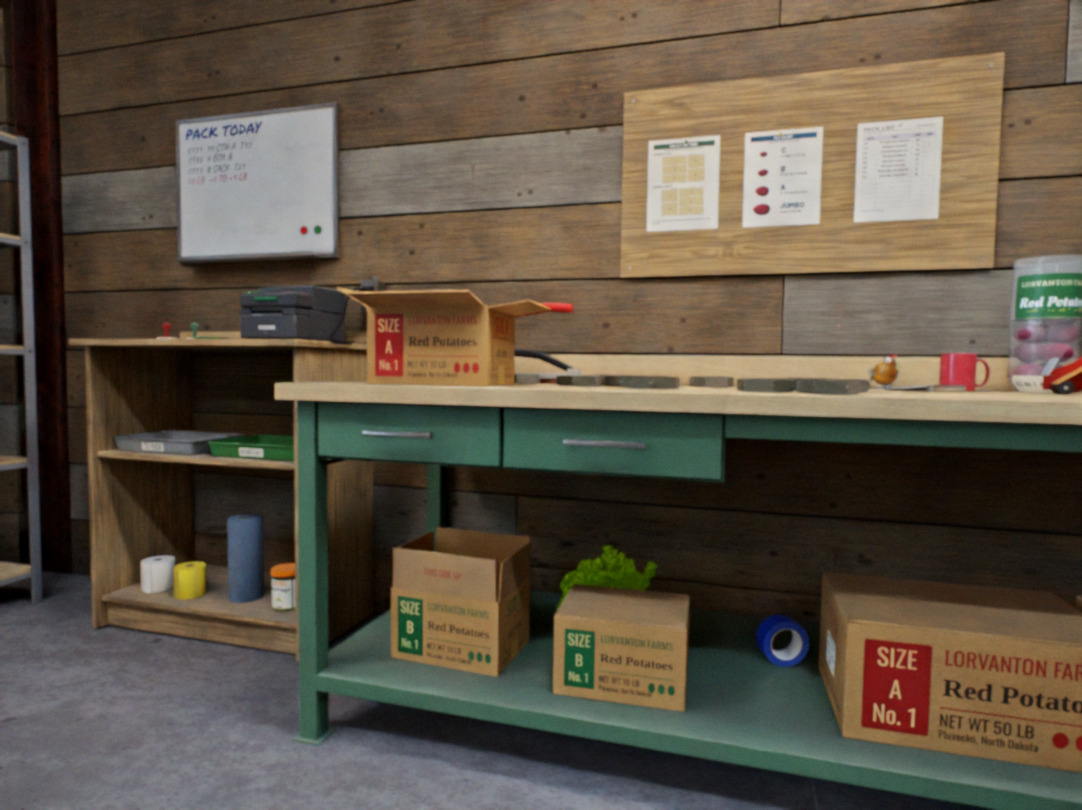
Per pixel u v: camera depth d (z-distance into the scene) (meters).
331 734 1.604
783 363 1.927
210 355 2.533
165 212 2.557
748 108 1.924
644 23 2.011
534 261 2.150
